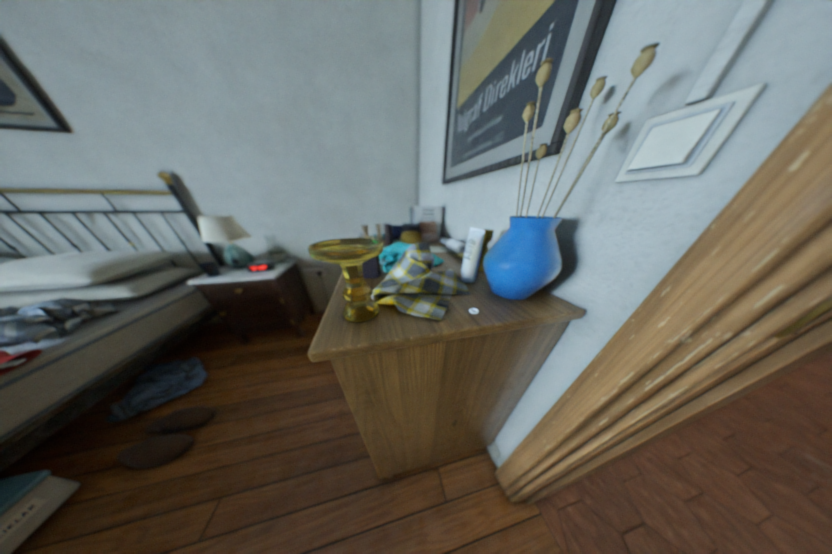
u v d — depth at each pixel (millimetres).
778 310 164
